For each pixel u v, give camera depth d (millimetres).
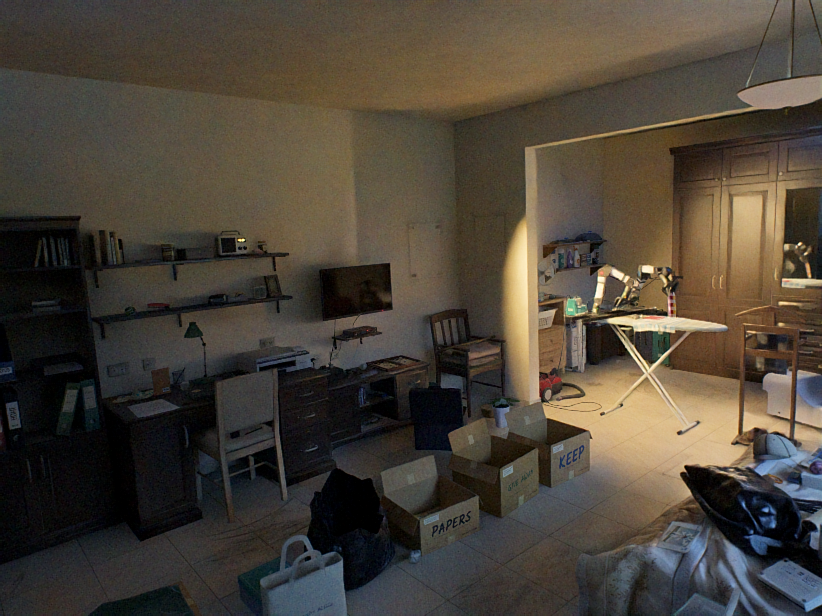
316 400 4145
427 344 5723
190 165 4073
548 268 6446
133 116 3810
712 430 4695
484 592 2774
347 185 4952
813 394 4751
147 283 3946
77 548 3370
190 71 3558
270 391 3683
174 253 3934
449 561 3040
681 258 6297
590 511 3490
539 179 6692
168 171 3979
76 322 3662
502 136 5263
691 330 4478
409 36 3095
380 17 2799
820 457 2901
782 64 3546
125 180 3807
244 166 4333
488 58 3579
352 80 3940
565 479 3892
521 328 5387
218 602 2803
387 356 5396
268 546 3275
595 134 4551
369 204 5121
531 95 4688
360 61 3507
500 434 4818
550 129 4862
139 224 3884
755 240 5719
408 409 5063
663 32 3261
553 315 6502
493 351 5434
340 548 2779
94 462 3518
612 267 4895
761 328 4247
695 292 6228
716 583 1967
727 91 3795
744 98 2577
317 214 4779
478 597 2739
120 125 3764
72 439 3425
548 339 6365
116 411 3497
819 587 1829
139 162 3855
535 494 3714
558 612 2611
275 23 2814
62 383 3492
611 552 2212
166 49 3130
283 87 4042
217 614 2716
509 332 5507
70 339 3648
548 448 3768
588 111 4572
